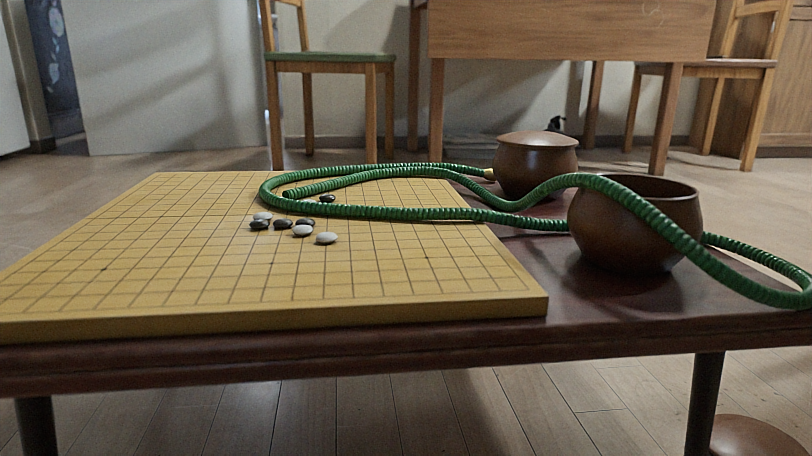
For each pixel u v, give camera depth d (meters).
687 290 0.426
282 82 2.339
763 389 0.698
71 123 2.752
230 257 0.435
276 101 1.844
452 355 0.361
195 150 2.366
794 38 2.188
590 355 0.377
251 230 0.503
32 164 2.019
